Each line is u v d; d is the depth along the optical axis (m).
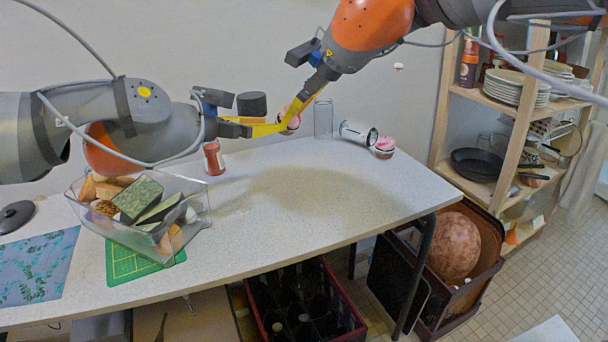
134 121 0.375
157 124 0.404
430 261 1.101
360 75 1.029
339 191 0.757
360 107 1.091
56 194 0.744
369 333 1.156
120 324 0.767
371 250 1.509
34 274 0.474
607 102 0.119
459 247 1.017
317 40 0.629
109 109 0.352
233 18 0.774
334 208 0.698
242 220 0.664
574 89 0.140
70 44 0.609
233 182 0.801
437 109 1.219
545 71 0.957
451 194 0.731
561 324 0.391
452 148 1.435
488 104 0.973
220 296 0.857
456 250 1.019
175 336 0.723
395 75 1.090
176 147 0.474
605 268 1.261
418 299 1.042
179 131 0.468
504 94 0.908
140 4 0.650
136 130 0.387
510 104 0.952
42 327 0.909
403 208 0.690
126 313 0.831
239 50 0.824
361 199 0.726
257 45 0.839
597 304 1.079
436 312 1.050
